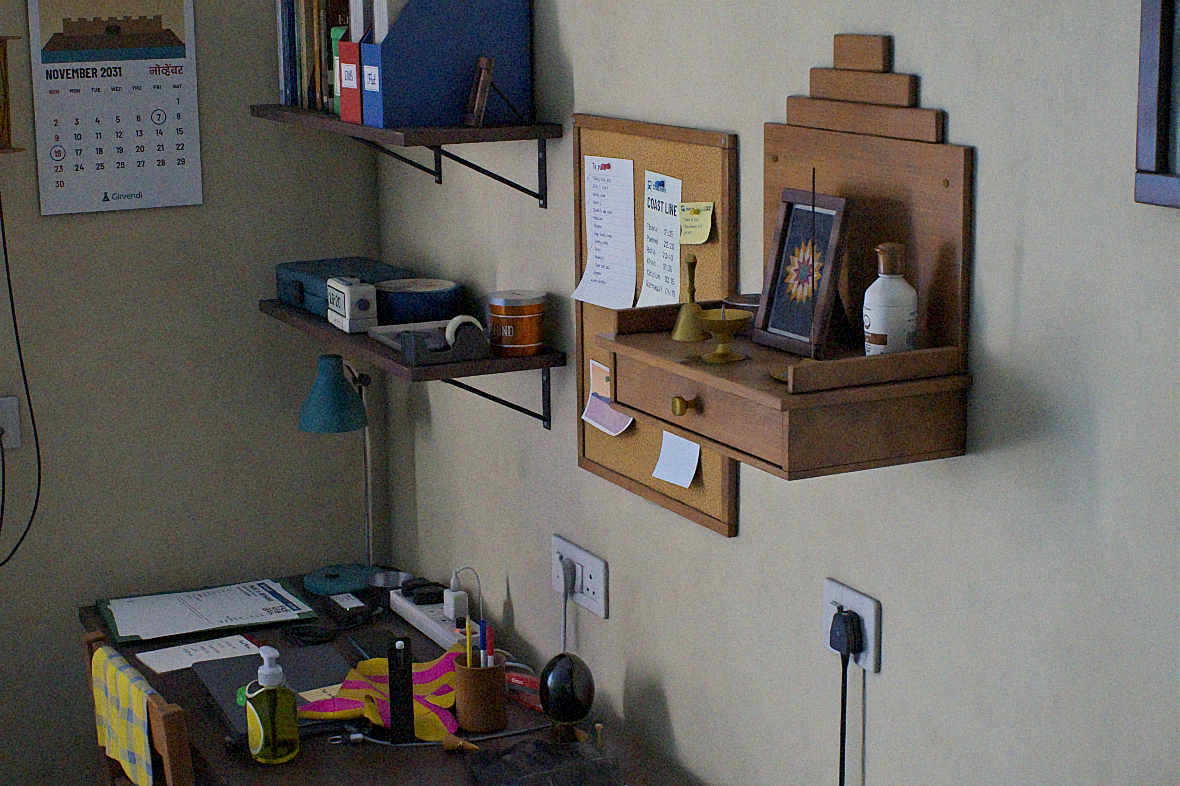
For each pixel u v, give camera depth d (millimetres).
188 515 3645
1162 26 1821
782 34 2428
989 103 2088
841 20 2313
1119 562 1980
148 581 3633
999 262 2101
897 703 2355
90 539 3572
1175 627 1917
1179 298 1867
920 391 2132
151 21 3453
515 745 2854
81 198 3453
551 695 2871
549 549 3186
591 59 2883
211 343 3608
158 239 3532
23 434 3487
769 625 2600
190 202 3539
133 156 3480
